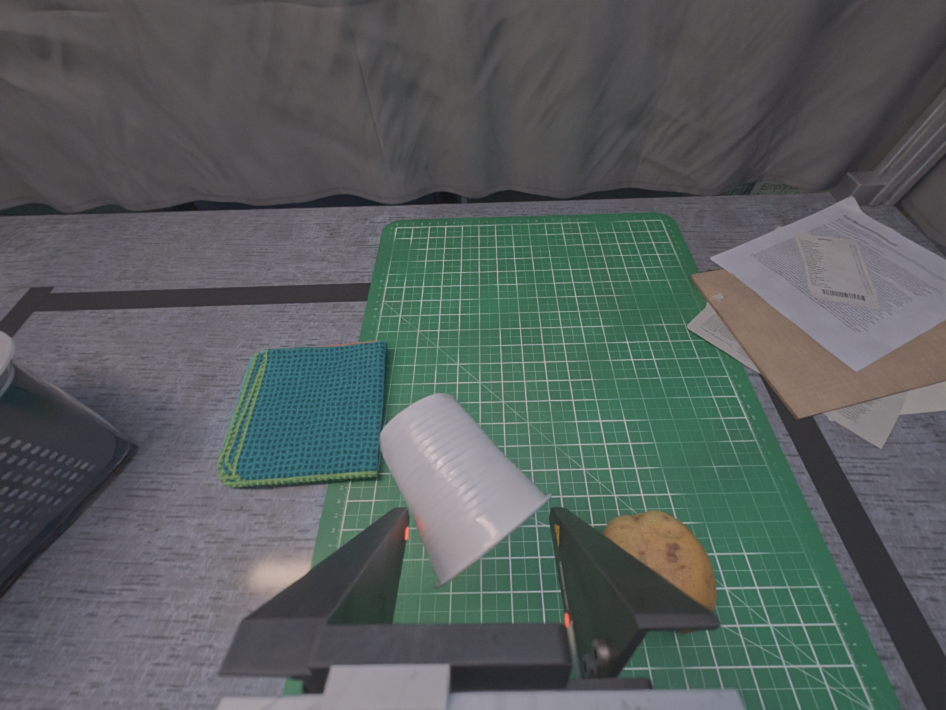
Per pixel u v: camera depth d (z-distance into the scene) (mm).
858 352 430
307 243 564
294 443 372
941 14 431
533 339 453
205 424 404
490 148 561
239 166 563
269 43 461
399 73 481
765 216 575
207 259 549
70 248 569
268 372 418
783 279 493
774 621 297
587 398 408
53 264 550
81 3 418
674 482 357
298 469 358
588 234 557
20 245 576
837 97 514
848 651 286
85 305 504
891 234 544
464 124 525
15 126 523
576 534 138
